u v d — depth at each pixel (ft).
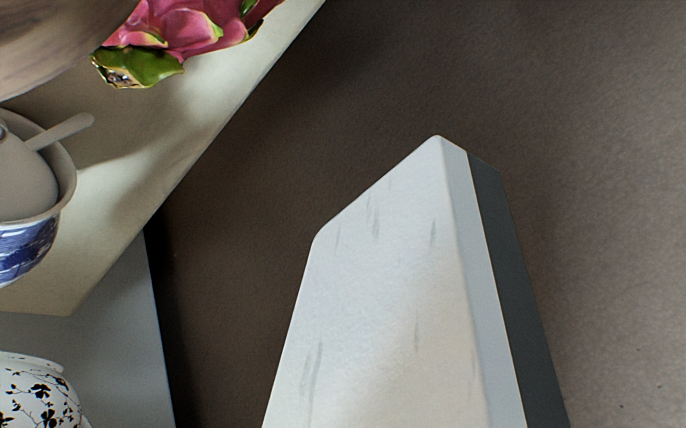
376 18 2.652
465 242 0.200
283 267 2.797
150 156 1.605
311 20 2.980
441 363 0.175
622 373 1.687
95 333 2.982
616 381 1.695
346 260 0.249
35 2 0.240
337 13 2.848
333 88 2.772
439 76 2.342
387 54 2.565
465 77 2.253
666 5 1.781
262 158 3.064
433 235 0.211
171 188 1.709
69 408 1.463
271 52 1.446
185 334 3.275
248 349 2.871
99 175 1.617
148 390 2.936
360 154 2.572
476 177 0.236
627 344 1.692
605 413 1.700
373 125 2.548
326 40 2.870
